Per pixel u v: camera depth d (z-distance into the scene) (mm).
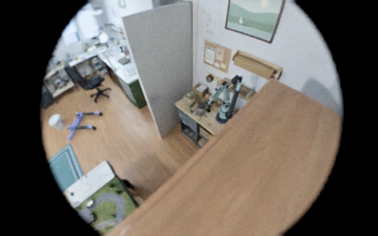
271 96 527
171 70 1779
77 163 2179
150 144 2470
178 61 1788
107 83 3746
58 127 2589
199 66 1976
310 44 888
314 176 315
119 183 1259
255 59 1304
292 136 403
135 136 2583
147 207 288
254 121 445
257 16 1059
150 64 1481
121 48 3337
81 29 3164
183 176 342
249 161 356
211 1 1269
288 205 277
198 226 261
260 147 382
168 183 325
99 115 2913
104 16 3451
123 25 1046
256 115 462
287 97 524
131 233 248
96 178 1310
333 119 444
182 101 1991
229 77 1693
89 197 1147
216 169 344
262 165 347
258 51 1247
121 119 2863
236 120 454
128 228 254
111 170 1380
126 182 1911
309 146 377
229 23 1280
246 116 460
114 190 1212
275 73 1233
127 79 2586
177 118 2569
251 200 292
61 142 2453
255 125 434
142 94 2883
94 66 3774
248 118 454
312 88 1057
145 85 1585
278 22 963
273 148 379
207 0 1291
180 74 1960
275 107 487
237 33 1292
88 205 1065
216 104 1898
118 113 2978
